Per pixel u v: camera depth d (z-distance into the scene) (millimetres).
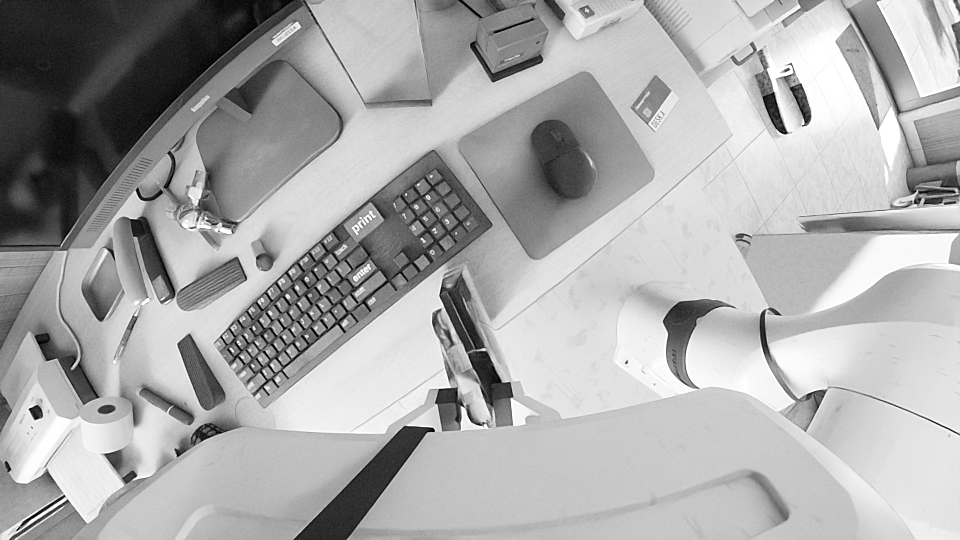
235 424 347
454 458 73
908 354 103
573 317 431
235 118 323
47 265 302
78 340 314
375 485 57
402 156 356
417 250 350
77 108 131
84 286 304
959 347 80
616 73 375
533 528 50
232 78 232
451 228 349
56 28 87
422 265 345
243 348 329
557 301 428
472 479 65
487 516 53
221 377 343
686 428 69
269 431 85
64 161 147
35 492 266
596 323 435
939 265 105
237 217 329
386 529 50
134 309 326
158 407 319
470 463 71
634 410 83
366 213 336
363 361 361
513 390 124
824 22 1265
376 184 355
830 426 132
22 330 295
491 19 298
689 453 60
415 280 351
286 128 331
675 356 313
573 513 51
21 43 75
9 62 75
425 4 333
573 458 68
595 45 371
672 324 331
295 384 354
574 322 432
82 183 174
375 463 67
